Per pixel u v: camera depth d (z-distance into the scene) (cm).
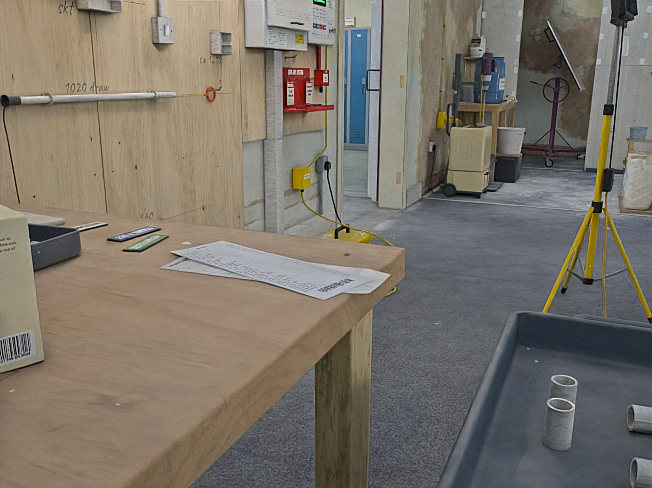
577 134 863.2
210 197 260.8
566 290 329.6
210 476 175.3
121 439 33.0
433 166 615.6
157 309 51.4
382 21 507.4
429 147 589.0
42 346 41.7
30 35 172.0
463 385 227.5
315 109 310.9
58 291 55.6
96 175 200.2
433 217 499.9
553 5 838.1
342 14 367.3
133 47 209.3
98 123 198.5
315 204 364.6
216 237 74.5
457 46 654.0
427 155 589.5
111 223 81.3
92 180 198.8
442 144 640.4
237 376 40.0
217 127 259.9
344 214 509.5
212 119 256.0
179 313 50.6
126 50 206.5
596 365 74.5
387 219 492.2
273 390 43.0
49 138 181.6
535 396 67.2
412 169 547.1
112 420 34.8
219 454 37.2
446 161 665.7
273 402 43.2
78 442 32.7
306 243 71.9
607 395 67.5
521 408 64.8
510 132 648.9
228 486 171.0
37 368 41.0
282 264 63.3
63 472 30.3
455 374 235.9
